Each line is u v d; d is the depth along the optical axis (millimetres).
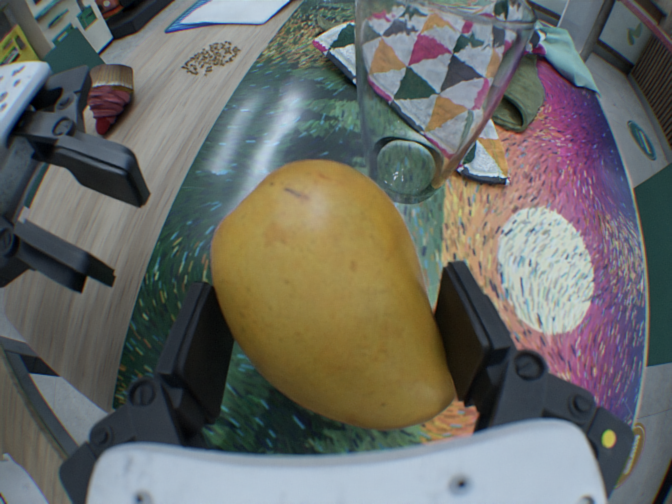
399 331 87
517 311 182
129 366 176
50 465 151
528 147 229
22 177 82
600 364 162
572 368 164
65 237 216
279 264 79
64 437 197
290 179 86
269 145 233
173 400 69
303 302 79
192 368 77
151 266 202
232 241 85
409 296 90
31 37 897
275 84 260
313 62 271
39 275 203
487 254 197
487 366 71
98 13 1380
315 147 231
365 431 162
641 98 1365
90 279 200
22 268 73
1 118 52
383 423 96
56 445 171
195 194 221
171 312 190
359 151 228
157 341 183
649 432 612
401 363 88
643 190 390
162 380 74
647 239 380
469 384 78
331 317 80
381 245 86
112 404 166
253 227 83
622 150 1153
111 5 1404
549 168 222
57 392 807
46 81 81
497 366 71
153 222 215
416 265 98
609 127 247
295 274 79
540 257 194
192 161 233
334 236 80
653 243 361
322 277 79
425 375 92
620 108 1304
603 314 175
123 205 223
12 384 180
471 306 82
